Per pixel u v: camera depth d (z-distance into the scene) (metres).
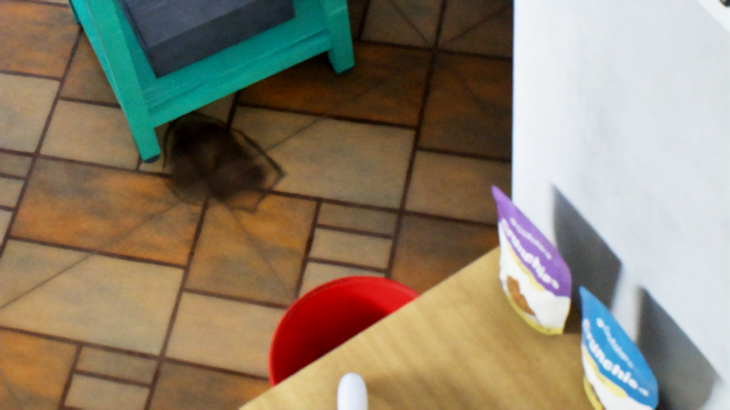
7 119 3.103
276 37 2.907
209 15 2.841
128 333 2.766
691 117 1.320
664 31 1.289
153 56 2.848
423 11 3.059
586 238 1.690
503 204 1.695
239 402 2.645
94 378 2.726
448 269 2.715
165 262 2.837
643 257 1.569
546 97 1.598
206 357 2.707
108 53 2.686
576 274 1.775
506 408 1.728
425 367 1.777
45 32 3.217
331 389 1.784
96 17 2.607
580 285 1.781
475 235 2.744
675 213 1.446
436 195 2.808
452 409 1.740
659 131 1.392
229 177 2.918
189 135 2.993
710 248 1.412
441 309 1.816
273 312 2.734
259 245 2.820
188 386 2.681
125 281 2.830
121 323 2.780
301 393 1.788
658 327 1.624
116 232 2.896
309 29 2.903
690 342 1.563
